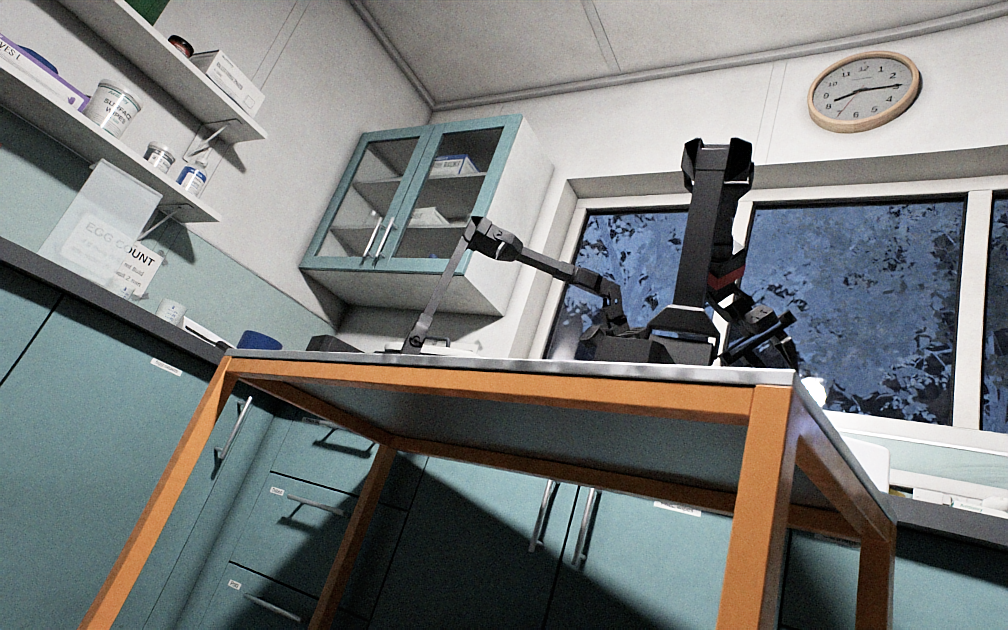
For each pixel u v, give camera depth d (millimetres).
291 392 1338
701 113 2419
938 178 2025
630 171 2447
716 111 2390
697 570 1154
